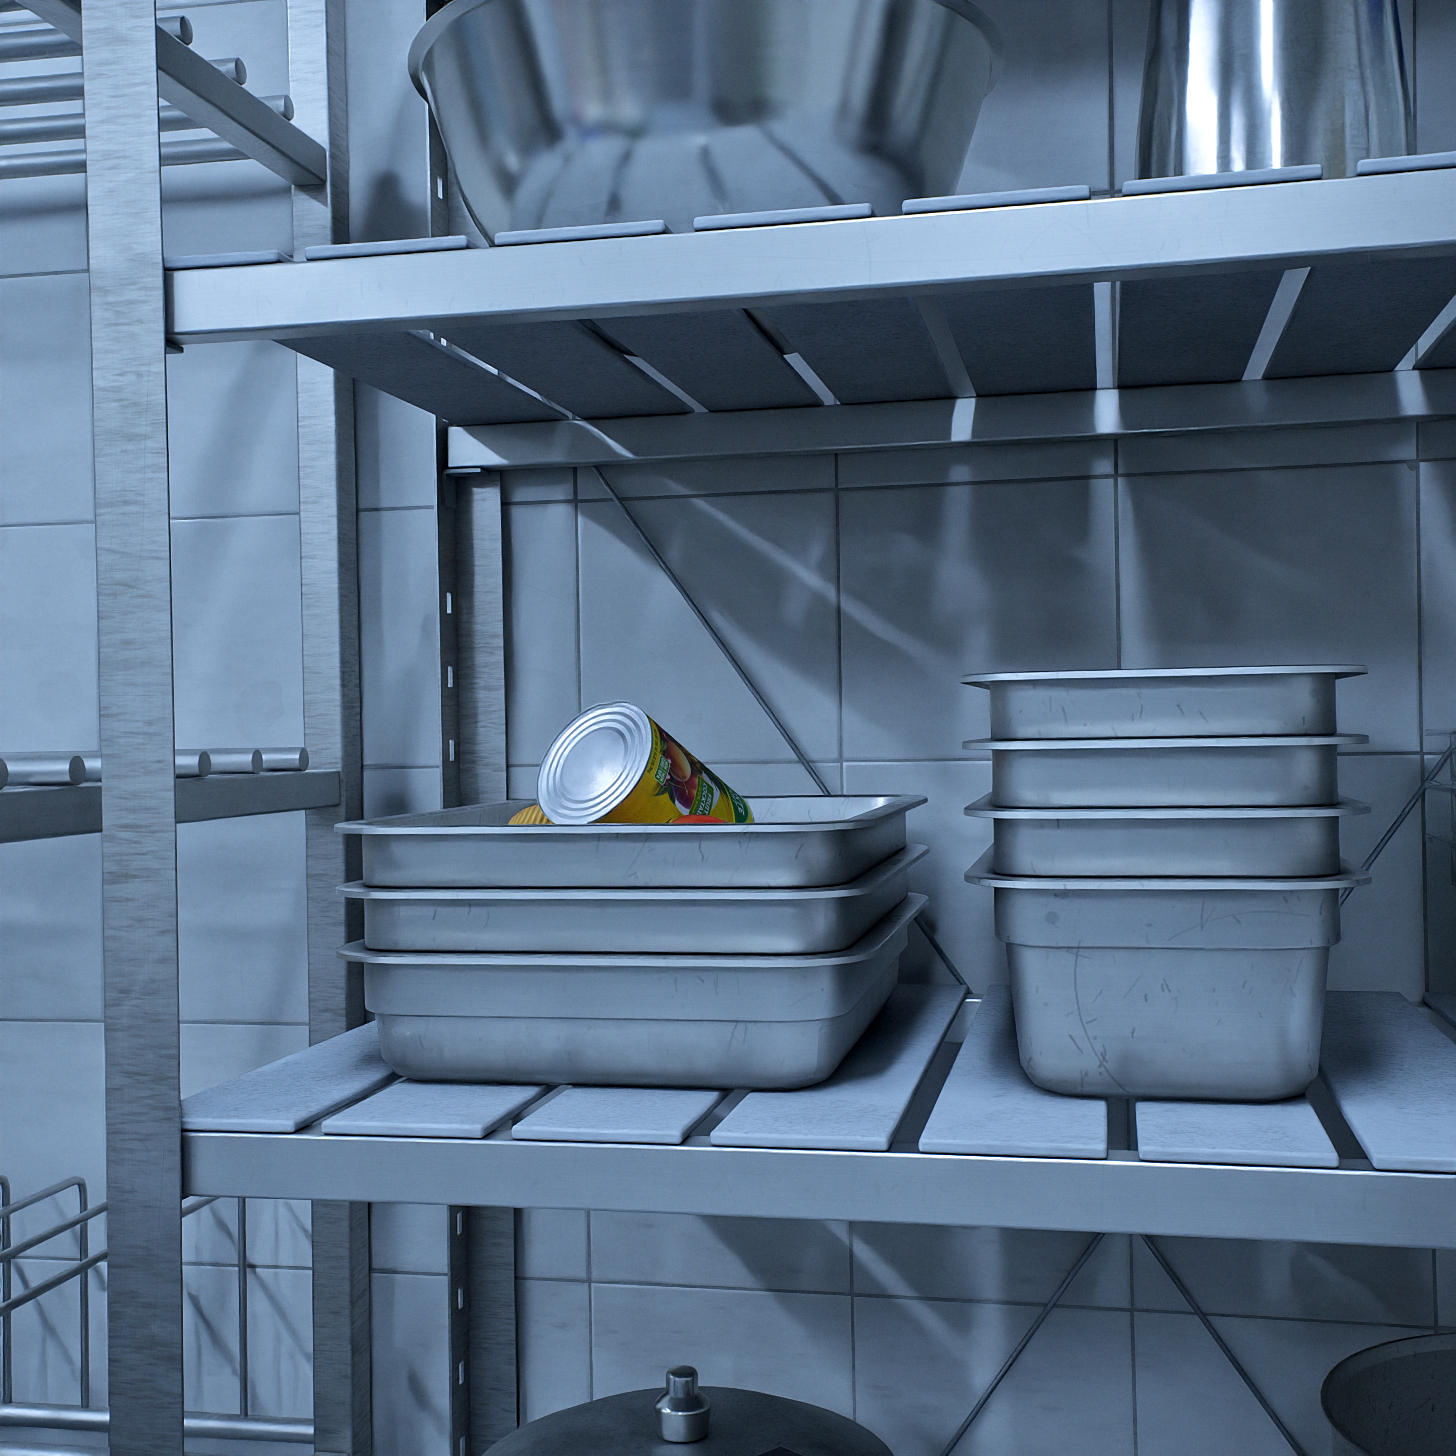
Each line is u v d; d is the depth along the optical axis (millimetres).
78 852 1278
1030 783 770
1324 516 1098
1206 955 758
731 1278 1180
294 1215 1245
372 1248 1233
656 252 734
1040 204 701
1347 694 1096
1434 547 1085
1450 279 842
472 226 1202
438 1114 776
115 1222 782
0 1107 1292
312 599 1197
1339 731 1097
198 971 1259
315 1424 1200
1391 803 1091
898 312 882
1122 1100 1125
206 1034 1258
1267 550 1105
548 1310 1206
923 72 863
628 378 1034
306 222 1196
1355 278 835
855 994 832
